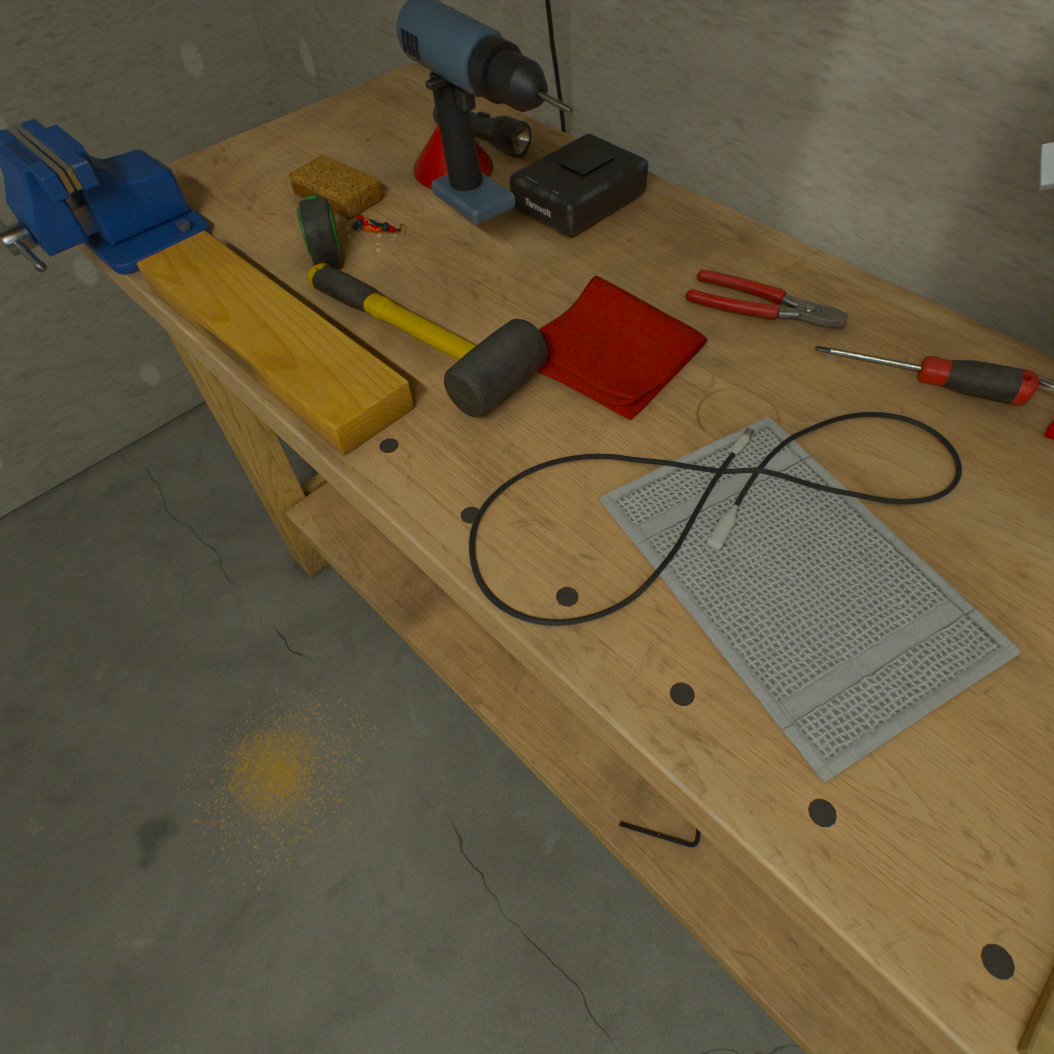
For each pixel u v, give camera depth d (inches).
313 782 53.63
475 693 47.26
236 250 34.61
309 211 31.81
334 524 55.72
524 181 34.22
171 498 70.07
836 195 32.70
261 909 48.73
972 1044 15.93
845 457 25.99
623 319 29.83
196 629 61.48
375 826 51.68
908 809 18.84
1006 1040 15.96
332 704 57.19
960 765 19.47
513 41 41.11
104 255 33.63
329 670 58.93
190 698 57.80
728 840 19.01
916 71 27.57
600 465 26.06
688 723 20.33
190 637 61.04
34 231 31.51
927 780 19.26
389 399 26.60
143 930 48.18
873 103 29.32
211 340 30.37
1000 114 26.45
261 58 62.03
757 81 32.24
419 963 46.65
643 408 27.70
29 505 69.98
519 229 35.09
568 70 39.49
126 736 56.08
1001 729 20.02
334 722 56.32
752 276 32.42
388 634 60.74
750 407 27.59
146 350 69.87
